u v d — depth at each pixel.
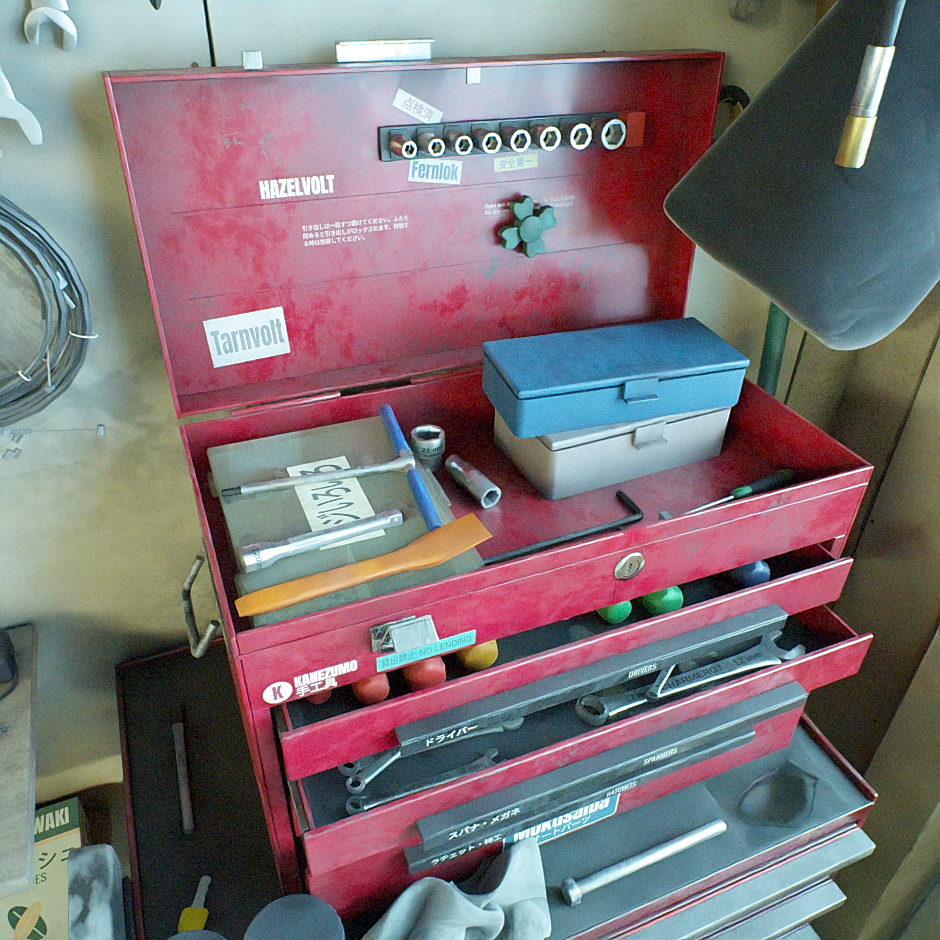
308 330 0.753
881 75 0.439
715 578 0.731
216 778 0.799
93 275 0.686
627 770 0.617
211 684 0.894
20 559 0.803
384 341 0.790
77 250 0.671
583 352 0.735
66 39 0.583
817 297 0.699
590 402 0.700
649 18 0.755
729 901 0.743
